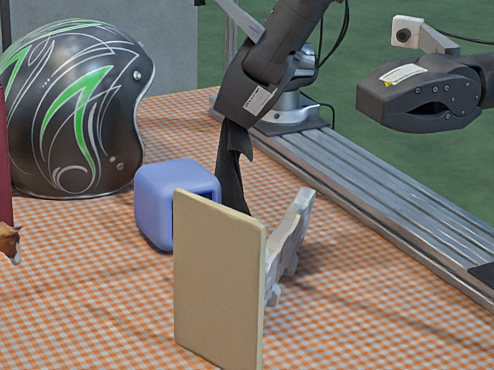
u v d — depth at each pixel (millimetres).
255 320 1198
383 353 1308
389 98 1132
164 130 1976
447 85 1147
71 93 1593
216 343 1259
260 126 1879
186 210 1226
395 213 1597
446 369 1279
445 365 1287
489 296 1407
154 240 1518
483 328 1367
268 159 1862
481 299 1412
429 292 1449
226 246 1196
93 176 1665
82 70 1601
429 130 1161
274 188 1750
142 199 1530
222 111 1506
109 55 1629
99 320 1361
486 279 1391
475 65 1183
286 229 1404
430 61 1188
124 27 3893
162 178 1506
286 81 1475
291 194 1731
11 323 1348
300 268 1502
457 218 1571
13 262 1278
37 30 1665
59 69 1595
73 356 1284
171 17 3969
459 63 1175
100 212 1651
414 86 1133
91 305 1394
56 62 1599
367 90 1160
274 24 1451
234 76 1475
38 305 1390
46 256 1514
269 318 1377
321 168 1729
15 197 1692
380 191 1653
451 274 1463
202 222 1213
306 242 1576
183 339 1303
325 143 1830
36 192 1683
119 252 1532
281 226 1409
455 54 1223
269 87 1477
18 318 1359
